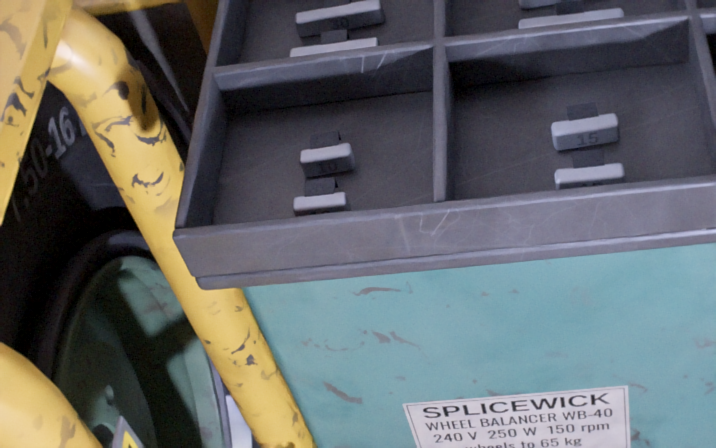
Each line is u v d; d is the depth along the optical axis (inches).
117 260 38.33
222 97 22.98
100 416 39.93
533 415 24.71
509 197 18.92
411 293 21.60
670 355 22.81
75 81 23.77
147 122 25.24
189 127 47.83
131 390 42.93
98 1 43.81
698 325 21.99
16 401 18.55
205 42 34.02
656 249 20.30
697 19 20.72
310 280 20.67
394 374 23.74
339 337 22.81
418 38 23.74
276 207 21.50
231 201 21.85
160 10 47.64
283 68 22.34
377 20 24.18
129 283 43.46
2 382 18.38
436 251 19.87
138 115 24.91
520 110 21.81
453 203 19.09
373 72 22.31
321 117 22.81
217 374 47.46
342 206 20.61
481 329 22.38
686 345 22.52
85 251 36.33
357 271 20.39
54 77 23.75
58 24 21.02
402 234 19.56
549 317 21.99
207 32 33.52
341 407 24.83
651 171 20.18
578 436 25.33
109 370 41.15
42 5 20.57
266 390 32.95
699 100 20.69
